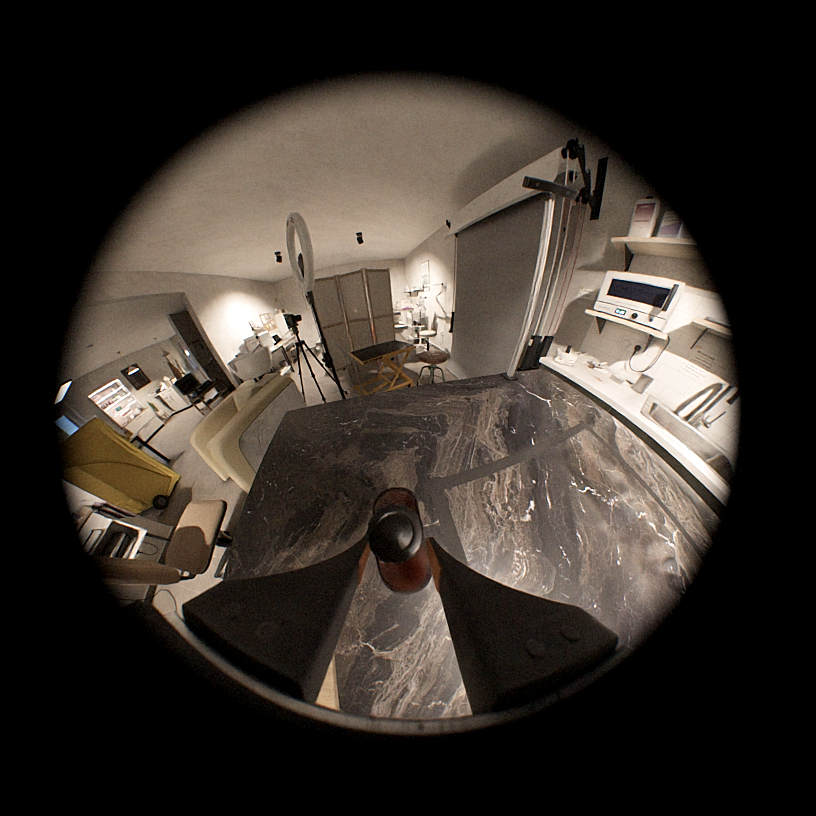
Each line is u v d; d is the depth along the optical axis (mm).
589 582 80
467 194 804
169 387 2142
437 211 1193
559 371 595
